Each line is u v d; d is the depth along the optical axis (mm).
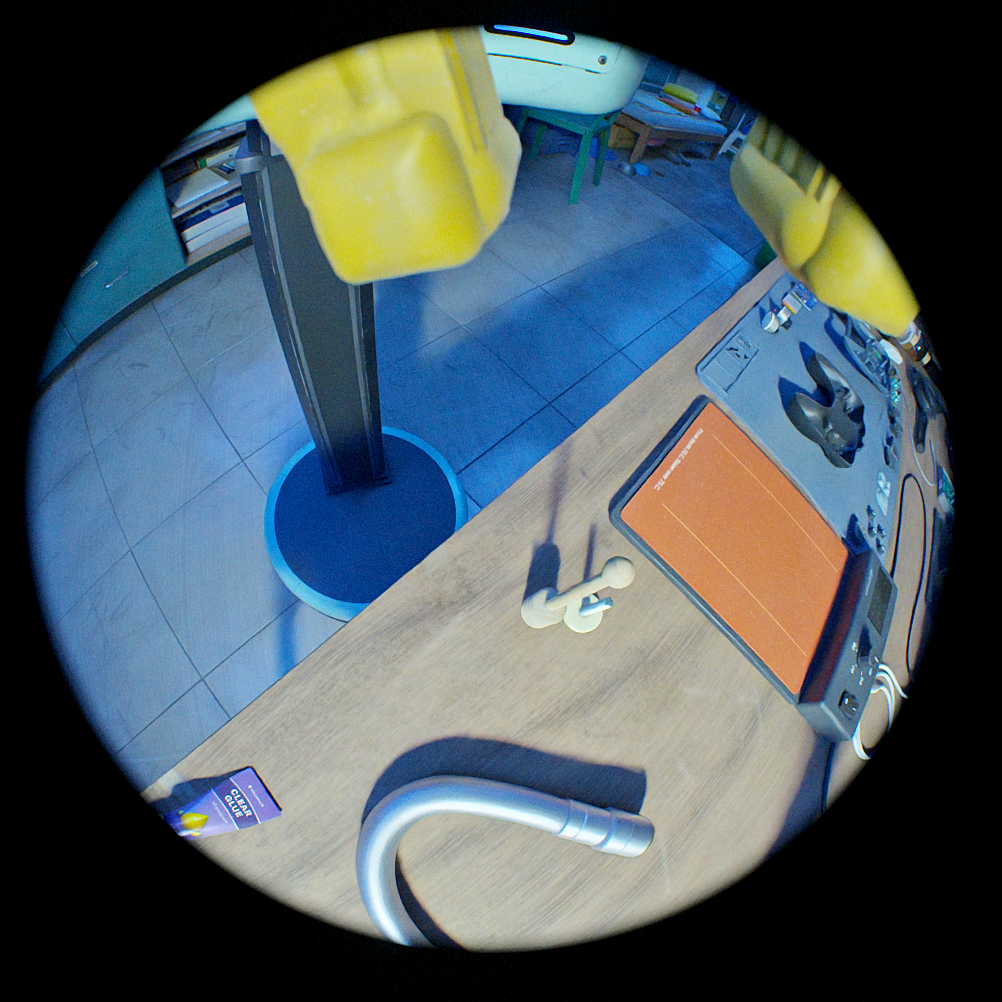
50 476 849
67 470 875
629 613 254
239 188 1341
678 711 232
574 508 278
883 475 367
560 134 1986
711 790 210
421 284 1396
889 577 271
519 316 1408
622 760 214
